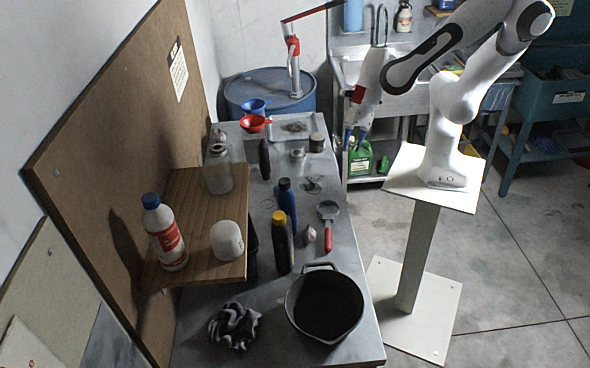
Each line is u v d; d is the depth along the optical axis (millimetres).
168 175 1168
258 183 1564
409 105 2249
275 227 1083
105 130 770
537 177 2776
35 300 513
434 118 1326
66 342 573
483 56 1147
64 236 619
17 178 519
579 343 1790
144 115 1005
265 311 1105
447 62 2343
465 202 1342
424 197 1379
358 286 1058
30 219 540
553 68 2379
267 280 1190
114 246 761
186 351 1025
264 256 1266
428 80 2169
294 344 1019
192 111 1567
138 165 933
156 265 898
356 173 2623
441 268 2230
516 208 2551
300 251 1270
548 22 982
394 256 2330
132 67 945
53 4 640
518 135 2570
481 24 1013
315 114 1917
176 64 1373
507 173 2520
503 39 1107
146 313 887
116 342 734
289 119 1934
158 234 796
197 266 887
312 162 1646
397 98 2215
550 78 2407
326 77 2660
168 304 1048
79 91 714
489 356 1798
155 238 804
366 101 1179
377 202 2713
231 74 2608
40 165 546
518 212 2521
